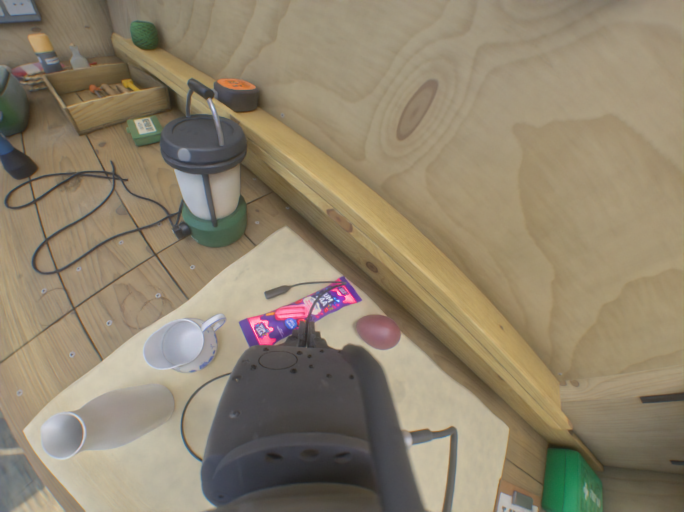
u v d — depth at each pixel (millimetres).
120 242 238
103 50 453
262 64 244
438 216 251
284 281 326
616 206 115
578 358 212
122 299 208
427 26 127
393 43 153
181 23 255
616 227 122
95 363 159
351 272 391
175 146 153
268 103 289
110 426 86
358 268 403
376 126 225
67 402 124
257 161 389
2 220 148
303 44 197
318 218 387
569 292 185
